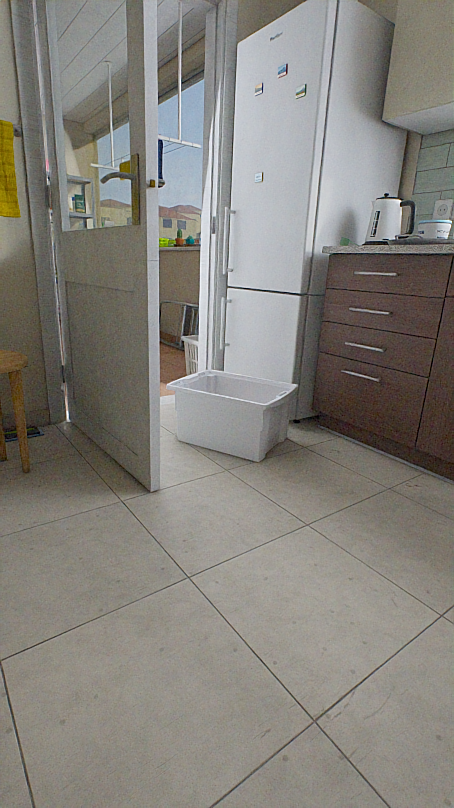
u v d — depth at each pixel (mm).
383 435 1857
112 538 1270
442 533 1370
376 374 1839
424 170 2109
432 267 1573
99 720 766
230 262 2390
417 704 820
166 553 1215
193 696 816
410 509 1501
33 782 671
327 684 852
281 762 714
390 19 2131
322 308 2111
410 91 1783
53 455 1789
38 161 1780
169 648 915
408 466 1837
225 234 2294
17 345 1944
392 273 1660
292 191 1940
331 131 1833
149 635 945
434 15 1665
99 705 792
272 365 2233
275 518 1410
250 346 2358
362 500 1549
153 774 689
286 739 749
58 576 1108
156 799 657
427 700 829
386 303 1748
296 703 812
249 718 781
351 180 1983
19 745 722
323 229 1966
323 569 1179
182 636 946
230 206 2389
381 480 1701
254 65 2013
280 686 843
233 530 1335
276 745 739
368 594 1095
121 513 1398
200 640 938
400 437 1790
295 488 1609
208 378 2189
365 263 1800
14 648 899
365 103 1902
